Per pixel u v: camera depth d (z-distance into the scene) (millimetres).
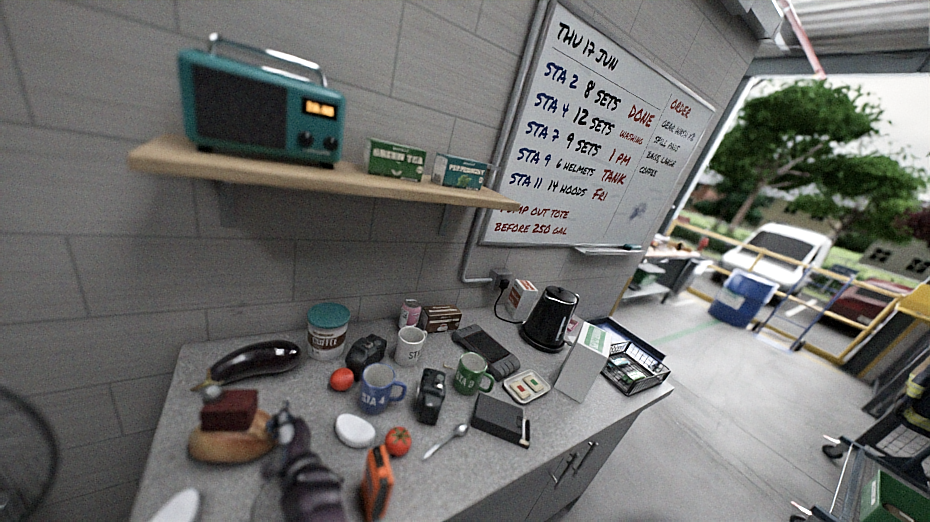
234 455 537
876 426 2341
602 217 1441
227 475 544
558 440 780
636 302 4252
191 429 599
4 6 440
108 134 548
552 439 778
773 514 1732
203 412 511
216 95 479
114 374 734
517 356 1057
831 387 3316
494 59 836
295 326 917
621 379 1073
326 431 659
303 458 476
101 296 652
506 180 1042
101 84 517
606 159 1255
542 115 989
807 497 1897
